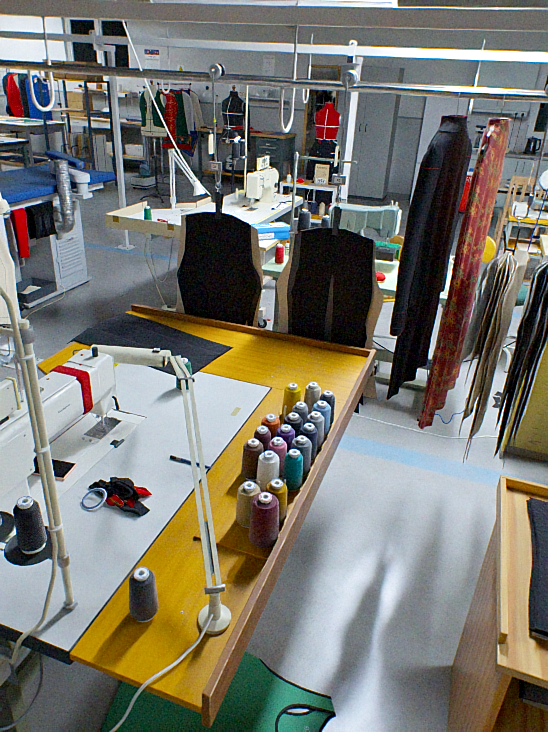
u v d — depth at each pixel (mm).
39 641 1092
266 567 1227
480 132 8319
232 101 7481
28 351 887
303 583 2213
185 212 4069
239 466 1600
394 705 1804
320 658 1934
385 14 1943
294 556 2335
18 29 10647
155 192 8493
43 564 1255
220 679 1008
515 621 1185
